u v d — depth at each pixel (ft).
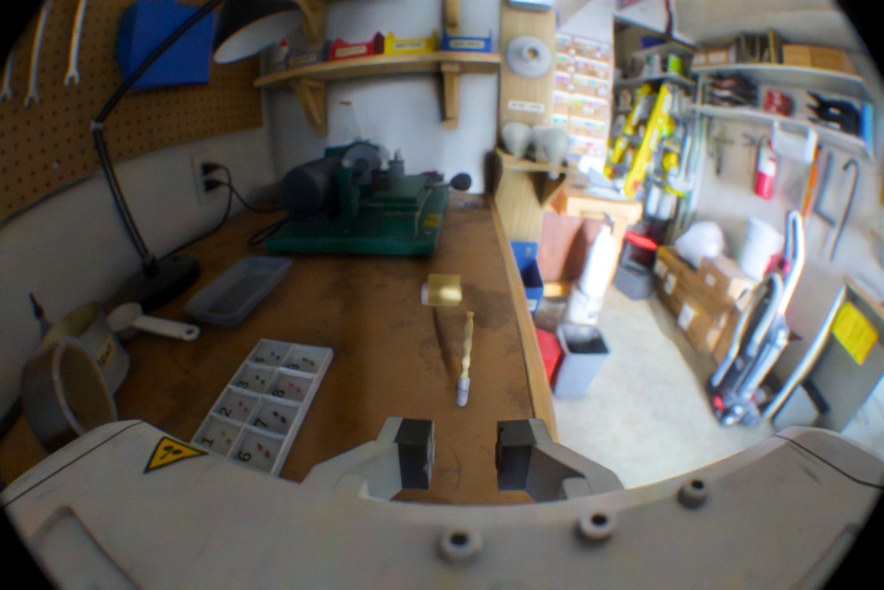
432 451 0.288
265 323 0.918
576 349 4.297
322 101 2.230
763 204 3.853
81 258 0.775
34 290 0.463
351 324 0.933
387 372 0.762
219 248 1.499
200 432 0.506
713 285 4.281
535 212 2.617
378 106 2.299
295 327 0.908
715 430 3.078
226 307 0.965
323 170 1.396
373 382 0.730
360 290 1.110
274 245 1.333
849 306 1.356
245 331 0.874
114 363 0.568
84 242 0.786
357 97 2.261
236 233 1.709
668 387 4.038
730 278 3.797
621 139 7.597
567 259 4.777
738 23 2.201
